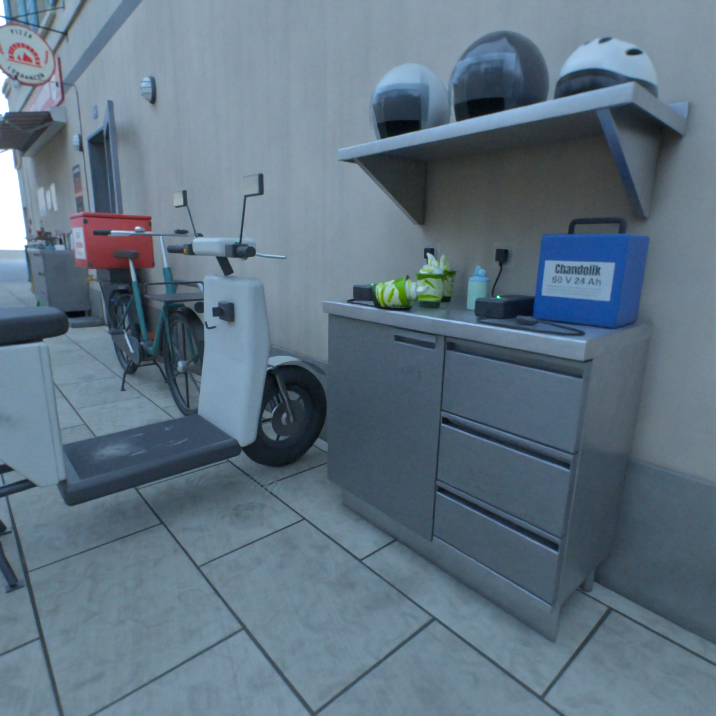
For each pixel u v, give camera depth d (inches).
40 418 50.58
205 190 118.08
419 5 61.64
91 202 206.94
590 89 36.53
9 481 74.23
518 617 48.07
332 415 63.29
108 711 37.79
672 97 42.33
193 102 116.31
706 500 44.29
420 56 62.69
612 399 42.09
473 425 45.56
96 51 171.10
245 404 65.88
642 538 49.22
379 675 41.59
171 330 104.08
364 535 62.18
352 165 75.80
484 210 58.68
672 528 46.88
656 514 47.84
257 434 75.50
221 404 70.29
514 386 41.53
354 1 70.35
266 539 60.80
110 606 48.89
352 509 67.61
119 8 146.82
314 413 83.33
